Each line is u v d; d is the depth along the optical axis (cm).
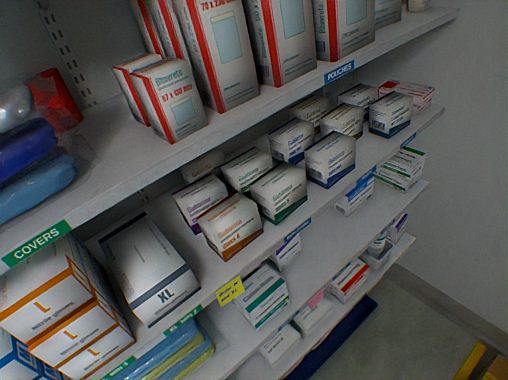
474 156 95.6
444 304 145.1
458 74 86.0
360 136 87.2
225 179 76.4
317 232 104.9
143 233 64.0
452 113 94.4
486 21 71.3
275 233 65.6
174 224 74.6
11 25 49.1
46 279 40.1
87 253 60.2
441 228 123.5
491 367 109.3
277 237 64.6
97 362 48.5
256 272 83.6
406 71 99.7
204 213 61.6
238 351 79.2
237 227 60.1
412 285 158.9
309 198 71.9
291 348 105.8
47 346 40.7
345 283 114.0
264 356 105.6
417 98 87.4
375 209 107.5
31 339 39.7
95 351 47.2
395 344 141.5
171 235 71.8
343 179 74.6
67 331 42.0
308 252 99.2
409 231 140.3
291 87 48.6
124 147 44.3
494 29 70.7
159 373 67.2
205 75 43.5
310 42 49.6
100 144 47.2
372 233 99.8
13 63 52.2
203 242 67.9
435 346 136.0
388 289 164.3
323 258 96.3
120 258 59.7
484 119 86.6
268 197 62.2
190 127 42.4
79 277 43.0
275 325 82.7
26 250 32.3
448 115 95.9
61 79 53.1
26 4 49.1
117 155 42.8
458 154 100.2
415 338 141.3
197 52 41.6
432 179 114.8
